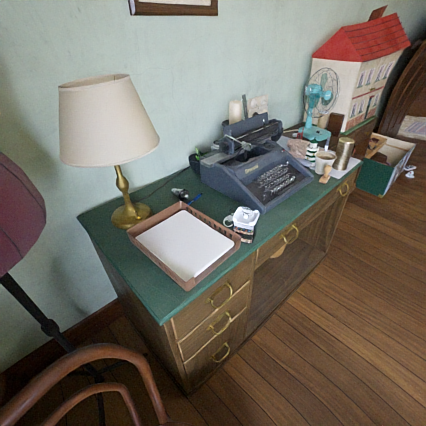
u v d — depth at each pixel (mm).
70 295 1120
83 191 949
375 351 1183
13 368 1067
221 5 969
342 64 1387
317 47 1563
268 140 1131
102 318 1307
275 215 903
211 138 1287
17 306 953
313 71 1539
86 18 700
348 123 1571
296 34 1364
